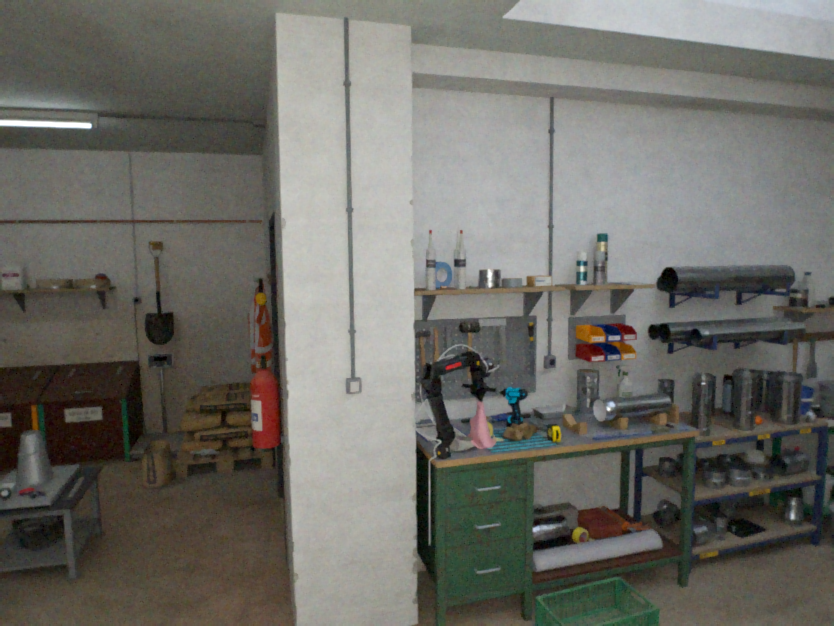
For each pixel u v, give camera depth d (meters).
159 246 5.711
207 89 3.532
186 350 5.887
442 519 2.692
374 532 2.753
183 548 3.619
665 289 3.463
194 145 5.329
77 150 5.447
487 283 3.100
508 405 3.402
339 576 2.724
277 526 3.914
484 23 2.562
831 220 3.976
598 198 3.444
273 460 5.181
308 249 2.547
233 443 5.053
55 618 2.900
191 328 5.882
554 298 3.422
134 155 5.590
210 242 5.858
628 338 3.381
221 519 4.021
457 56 2.870
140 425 5.701
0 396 4.935
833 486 3.829
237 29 2.593
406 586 2.825
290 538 2.837
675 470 3.631
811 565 3.319
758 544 3.397
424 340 3.196
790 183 3.844
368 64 2.546
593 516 3.445
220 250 5.892
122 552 3.567
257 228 5.974
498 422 3.229
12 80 3.257
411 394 2.742
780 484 3.397
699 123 3.598
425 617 2.912
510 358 3.355
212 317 5.929
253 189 5.928
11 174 5.311
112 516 4.067
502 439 2.920
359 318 2.639
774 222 3.835
